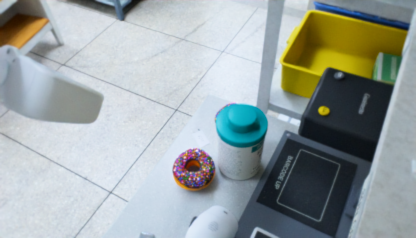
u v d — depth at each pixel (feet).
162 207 2.463
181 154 2.582
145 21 9.118
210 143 2.811
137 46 8.436
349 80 1.848
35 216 5.629
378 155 0.919
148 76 7.708
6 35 7.558
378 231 0.782
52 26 8.067
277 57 7.920
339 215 2.333
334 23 3.324
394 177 0.869
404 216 0.802
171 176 2.626
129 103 7.192
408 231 0.779
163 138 6.549
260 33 8.541
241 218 2.360
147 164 6.184
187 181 2.437
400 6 1.927
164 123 6.791
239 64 7.825
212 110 3.045
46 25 7.888
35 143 6.618
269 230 2.296
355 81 1.841
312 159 2.634
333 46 3.492
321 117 1.690
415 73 1.108
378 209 0.816
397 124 0.978
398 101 1.034
